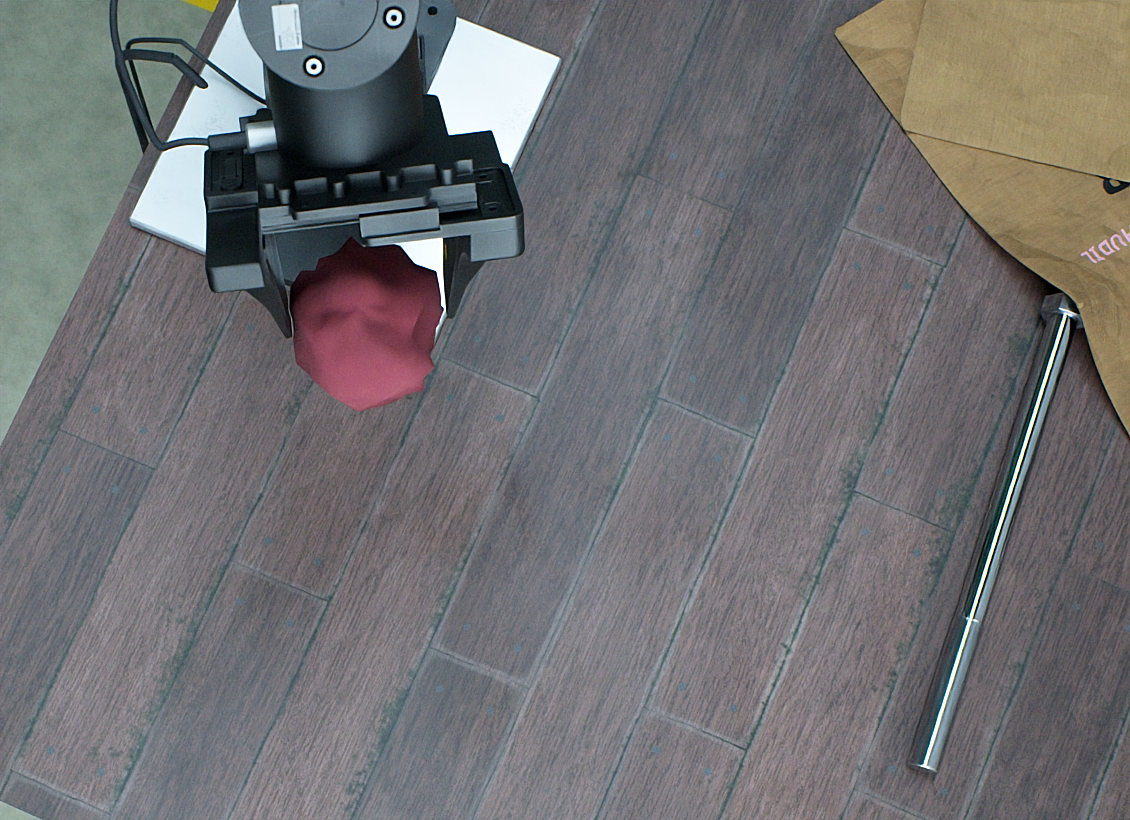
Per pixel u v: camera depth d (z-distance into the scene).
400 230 0.630
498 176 0.662
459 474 1.007
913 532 0.996
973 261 1.023
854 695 0.981
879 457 1.004
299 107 0.626
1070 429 1.005
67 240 1.797
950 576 0.992
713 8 1.054
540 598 0.994
